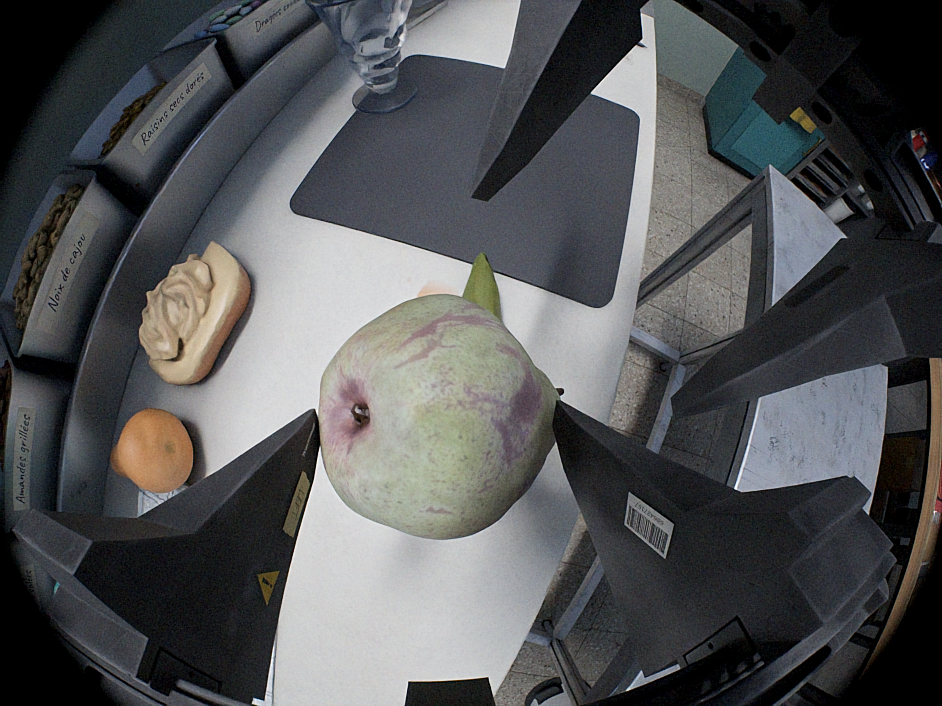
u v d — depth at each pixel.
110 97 0.175
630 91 0.326
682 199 1.343
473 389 0.076
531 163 0.282
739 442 0.267
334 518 0.215
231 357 0.237
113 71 0.155
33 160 0.108
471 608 0.203
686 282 1.241
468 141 0.286
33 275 0.122
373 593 0.203
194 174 0.234
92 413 0.183
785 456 0.246
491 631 0.199
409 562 0.210
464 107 0.298
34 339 0.118
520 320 0.251
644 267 1.245
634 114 0.310
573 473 0.089
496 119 0.066
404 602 0.202
